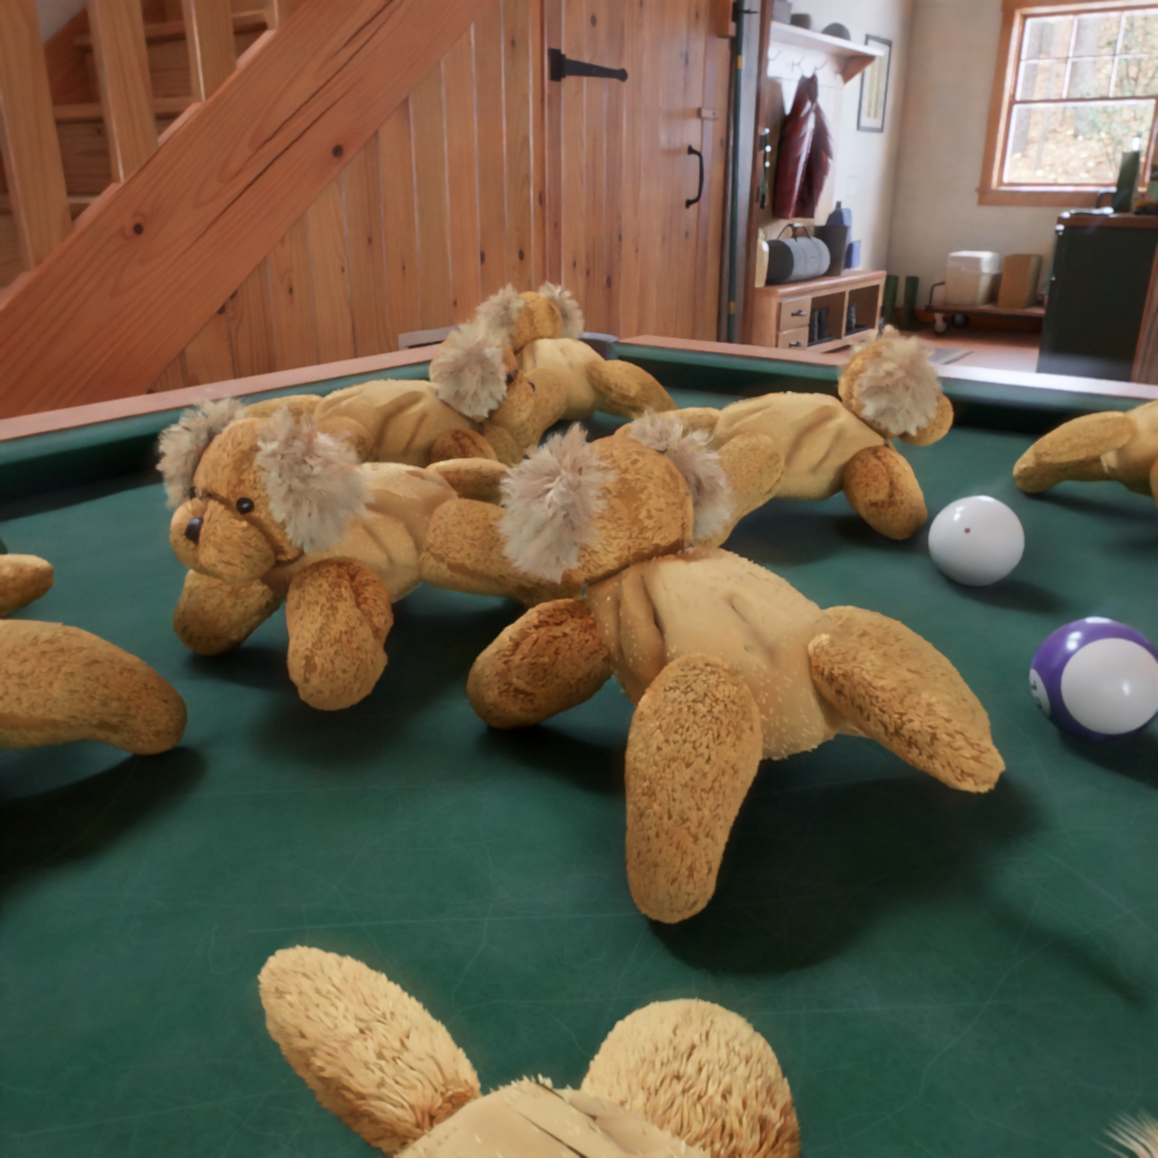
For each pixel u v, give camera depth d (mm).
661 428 467
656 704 374
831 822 417
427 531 566
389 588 555
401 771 451
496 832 409
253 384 1048
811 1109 288
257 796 432
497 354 763
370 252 2438
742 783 366
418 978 334
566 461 447
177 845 400
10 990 328
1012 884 380
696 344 1318
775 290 5549
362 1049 206
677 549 463
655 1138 179
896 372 706
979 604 633
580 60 2880
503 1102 190
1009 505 827
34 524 771
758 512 806
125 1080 296
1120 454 760
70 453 832
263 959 342
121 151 1895
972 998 327
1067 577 677
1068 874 386
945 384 1091
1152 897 374
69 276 1860
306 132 2205
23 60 1727
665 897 345
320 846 400
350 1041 208
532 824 414
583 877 383
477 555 565
